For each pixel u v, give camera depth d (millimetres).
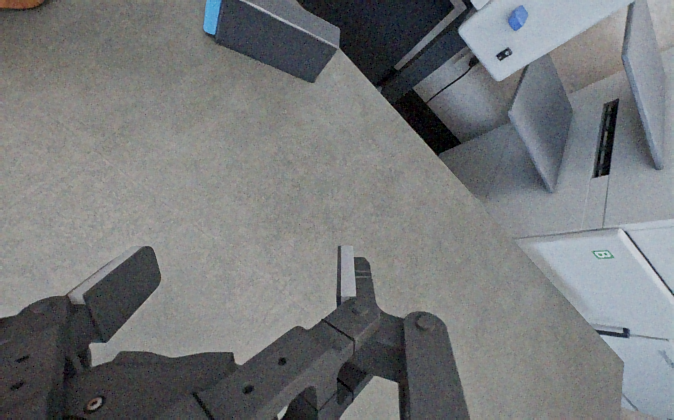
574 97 974
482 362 461
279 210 351
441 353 75
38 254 244
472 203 524
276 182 356
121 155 285
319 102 409
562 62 1058
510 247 552
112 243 269
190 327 285
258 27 325
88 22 294
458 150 1358
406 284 420
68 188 262
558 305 591
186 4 345
